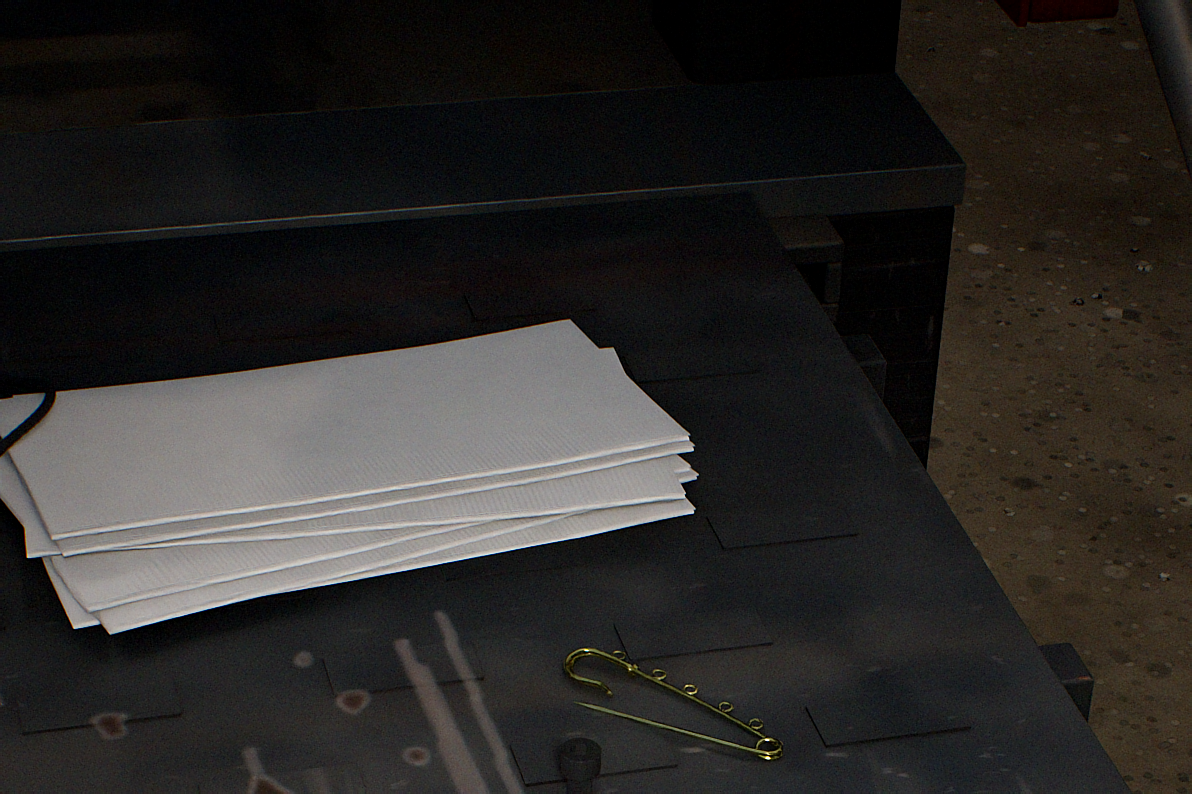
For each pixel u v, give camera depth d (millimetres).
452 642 1024
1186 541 2501
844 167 1332
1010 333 2768
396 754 974
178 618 1028
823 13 1389
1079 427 2639
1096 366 2728
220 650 1015
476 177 1304
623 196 1303
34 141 1309
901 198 1342
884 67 1414
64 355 1162
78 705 984
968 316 2789
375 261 1239
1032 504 2534
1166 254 2910
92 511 1018
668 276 1243
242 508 1026
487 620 1037
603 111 1364
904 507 1110
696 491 1111
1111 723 2290
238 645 1017
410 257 1244
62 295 1202
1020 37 3302
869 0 1392
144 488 1036
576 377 1127
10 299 1197
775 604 1055
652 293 1230
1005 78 3214
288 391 1120
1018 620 1055
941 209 1358
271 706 991
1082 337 2769
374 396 1115
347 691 998
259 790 952
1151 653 2367
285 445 1074
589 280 1236
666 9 1418
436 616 1038
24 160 1294
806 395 1171
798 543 1087
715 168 1324
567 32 1430
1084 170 3047
